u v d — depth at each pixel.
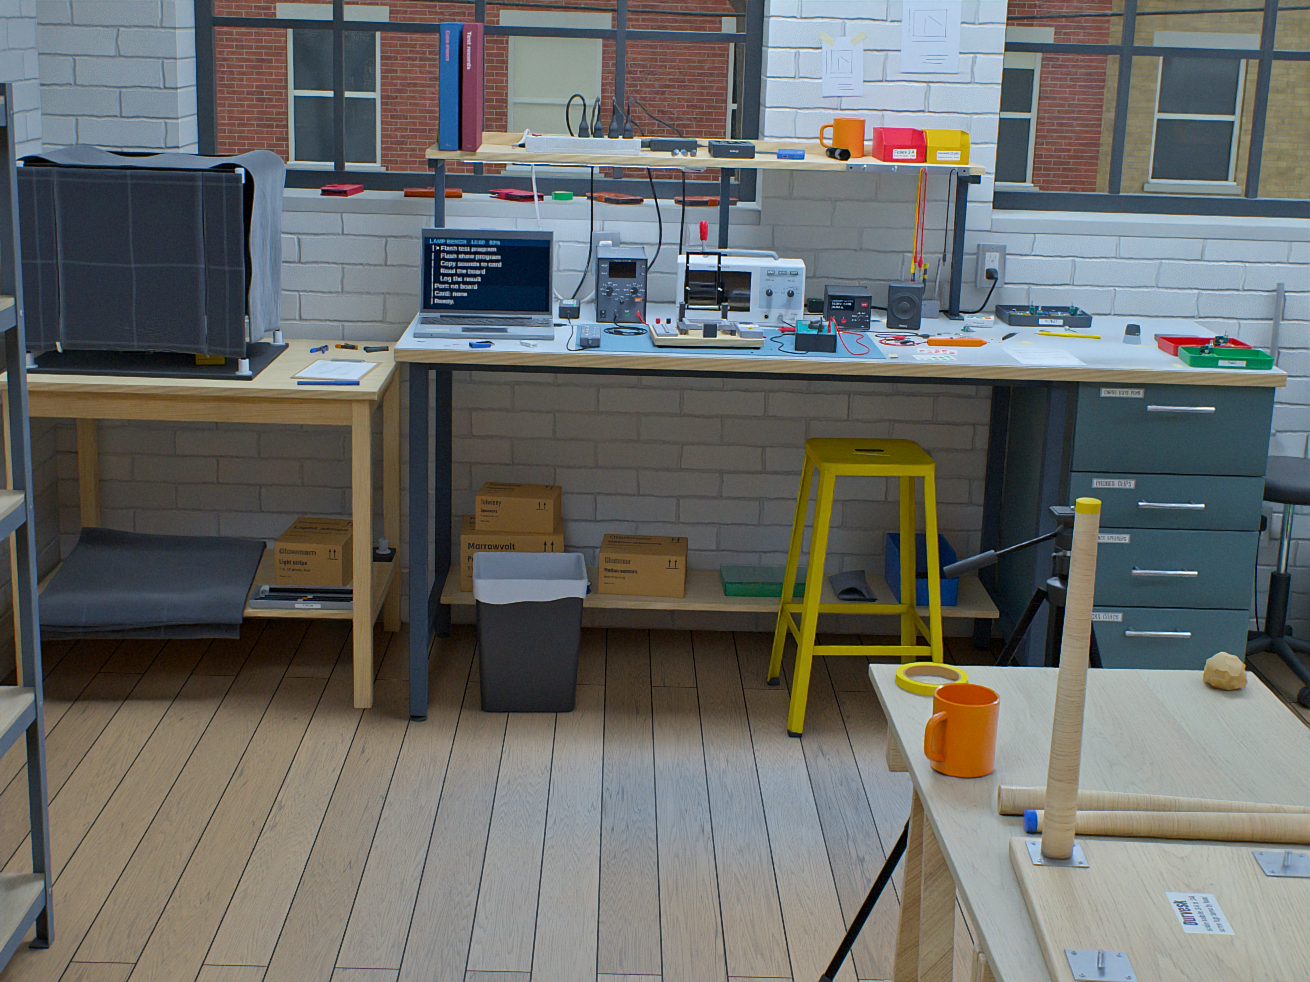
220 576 4.705
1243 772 2.354
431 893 3.567
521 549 4.735
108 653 4.808
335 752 4.222
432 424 4.990
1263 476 4.688
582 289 4.908
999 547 5.092
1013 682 2.649
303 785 4.039
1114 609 4.362
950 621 5.141
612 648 4.968
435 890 3.580
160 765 4.120
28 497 3.128
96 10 4.722
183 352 4.343
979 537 5.084
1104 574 4.341
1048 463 4.283
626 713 4.512
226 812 3.893
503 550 4.733
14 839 3.738
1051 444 4.272
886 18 4.750
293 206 4.845
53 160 4.281
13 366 3.095
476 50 4.469
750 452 5.019
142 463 5.007
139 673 4.674
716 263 4.553
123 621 4.414
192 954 3.312
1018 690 2.618
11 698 3.172
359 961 3.306
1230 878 2.011
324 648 4.897
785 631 4.714
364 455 4.341
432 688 4.636
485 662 4.446
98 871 3.613
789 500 5.053
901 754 2.538
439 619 4.997
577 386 4.970
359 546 4.394
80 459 4.919
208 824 3.834
